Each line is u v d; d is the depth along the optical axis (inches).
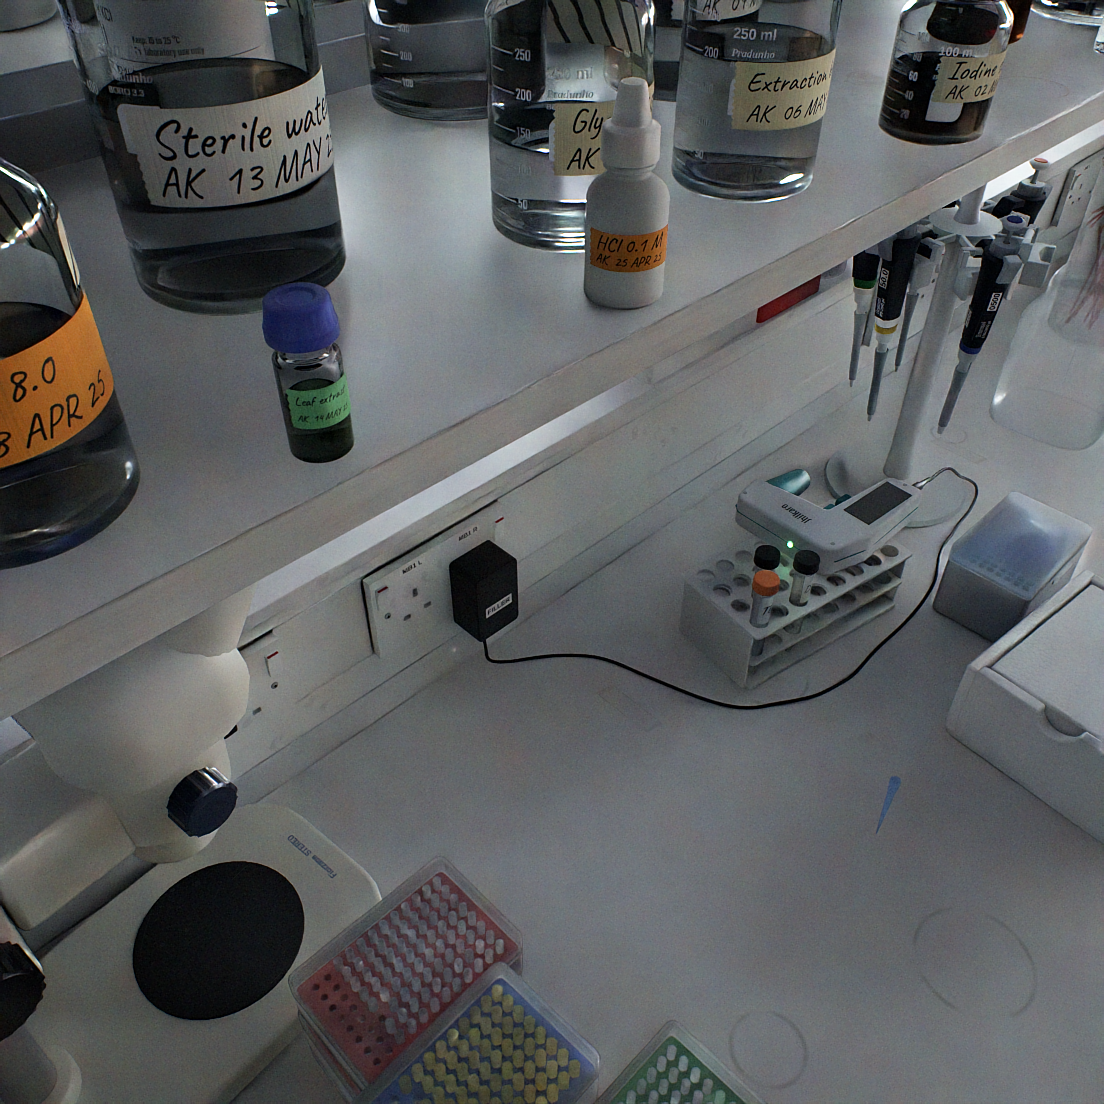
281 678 31.10
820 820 33.05
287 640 31.08
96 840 21.62
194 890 29.79
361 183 19.76
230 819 31.75
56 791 21.27
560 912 30.62
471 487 32.06
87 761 18.85
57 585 11.08
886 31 27.99
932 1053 27.48
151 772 19.49
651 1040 27.75
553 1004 28.51
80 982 27.81
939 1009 28.38
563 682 37.58
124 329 15.39
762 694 37.12
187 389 14.10
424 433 13.28
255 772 32.92
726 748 35.26
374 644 33.94
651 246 15.21
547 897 30.99
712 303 16.33
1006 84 24.40
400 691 36.45
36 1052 24.28
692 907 30.73
